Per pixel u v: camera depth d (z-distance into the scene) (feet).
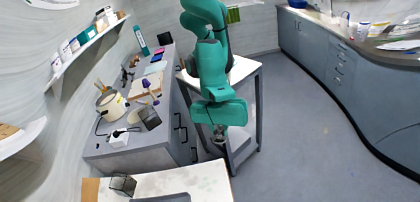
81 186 2.036
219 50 1.528
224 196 1.666
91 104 3.194
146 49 5.166
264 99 6.668
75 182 1.931
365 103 3.305
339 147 4.071
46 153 1.439
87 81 3.182
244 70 3.022
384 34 3.235
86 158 2.432
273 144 5.026
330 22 5.315
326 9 5.462
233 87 2.819
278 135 5.223
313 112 5.480
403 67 2.295
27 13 1.535
